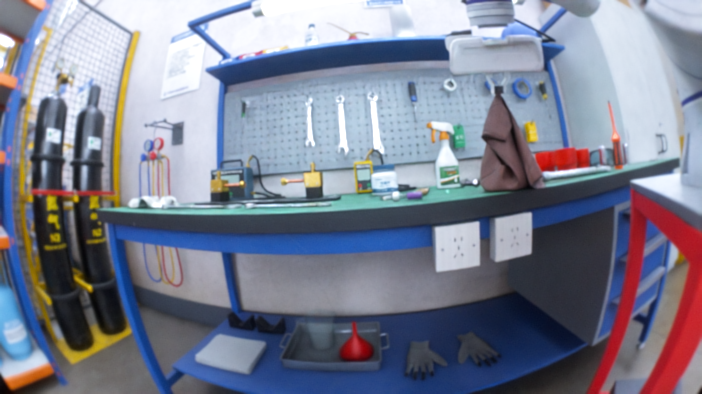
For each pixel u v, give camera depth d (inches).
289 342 31.77
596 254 18.14
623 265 15.24
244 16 51.91
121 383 16.61
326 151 45.88
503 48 15.83
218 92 50.39
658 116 26.15
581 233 21.28
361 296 44.50
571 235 23.18
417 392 21.11
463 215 16.11
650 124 26.38
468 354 26.39
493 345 26.96
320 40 49.62
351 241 17.81
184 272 47.42
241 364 25.49
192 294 46.83
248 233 17.07
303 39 49.94
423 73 45.90
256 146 46.97
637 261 9.74
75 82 58.65
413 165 46.03
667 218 4.74
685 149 4.86
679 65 3.58
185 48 52.32
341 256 45.48
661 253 14.24
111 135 48.85
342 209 16.80
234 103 48.19
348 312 44.35
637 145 26.56
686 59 2.53
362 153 45.39
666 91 26.05
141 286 48.04
